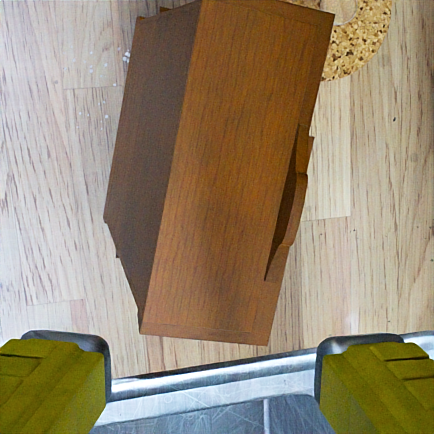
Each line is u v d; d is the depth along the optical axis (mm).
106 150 484
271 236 300
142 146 362
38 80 462
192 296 298
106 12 462
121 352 523
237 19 274
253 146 288
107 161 486
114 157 476
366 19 432
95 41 465
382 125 529
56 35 458
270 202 296
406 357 134
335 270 549
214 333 304
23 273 491
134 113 410
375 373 129
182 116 278
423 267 568
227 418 753
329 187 531
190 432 746
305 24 281
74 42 462
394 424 114
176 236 289
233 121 283
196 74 275
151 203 313
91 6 459
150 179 325
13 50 454
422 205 554
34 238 487
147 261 303
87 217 492
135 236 343
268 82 283
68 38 460
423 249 564
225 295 301
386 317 571
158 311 295
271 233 299
